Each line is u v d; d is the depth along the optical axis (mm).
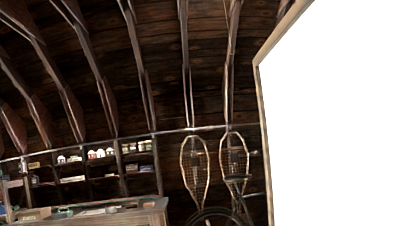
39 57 1788
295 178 579
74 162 2613
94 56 1919
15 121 2342
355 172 343
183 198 3020
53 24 1531
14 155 2638
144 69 2201
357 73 294
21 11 1227
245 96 2745
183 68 2188
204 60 2265
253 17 1831
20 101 2213
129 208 2325
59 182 2715
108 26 1713
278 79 585
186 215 3088
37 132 2603
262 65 679
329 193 429
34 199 2712
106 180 2865
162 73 2350
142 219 2224
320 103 414
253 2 1684
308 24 385
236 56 2257
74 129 2478
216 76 2497
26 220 2154
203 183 2705
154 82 2451
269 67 629
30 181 2655
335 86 356
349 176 360
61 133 2648
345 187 375
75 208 2679
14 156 2642
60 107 2488
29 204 2559
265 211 3123
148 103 2541
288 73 521
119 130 2718
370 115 287
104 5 1516
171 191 2981
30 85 2059
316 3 338
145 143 2792
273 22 1887
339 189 394
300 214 571
